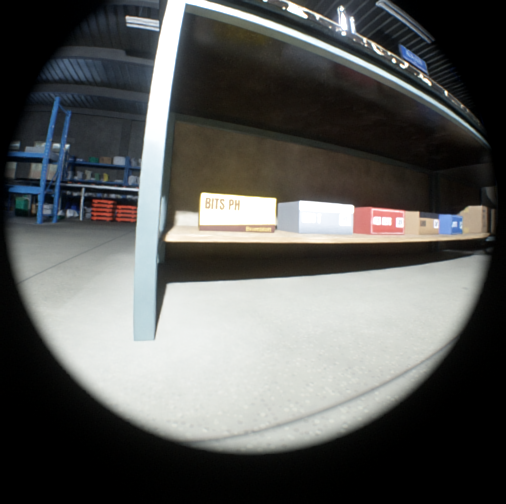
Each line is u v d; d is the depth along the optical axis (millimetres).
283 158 1378
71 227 2481
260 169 1319
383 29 3423
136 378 279
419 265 1218
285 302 631
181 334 420
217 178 1225
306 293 718
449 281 834
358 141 1359
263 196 1319
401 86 691
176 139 1156
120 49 4277
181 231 720
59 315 416
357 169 1595
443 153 1397
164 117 412
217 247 1209
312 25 533
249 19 491
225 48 643
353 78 744
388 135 1217
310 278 911
